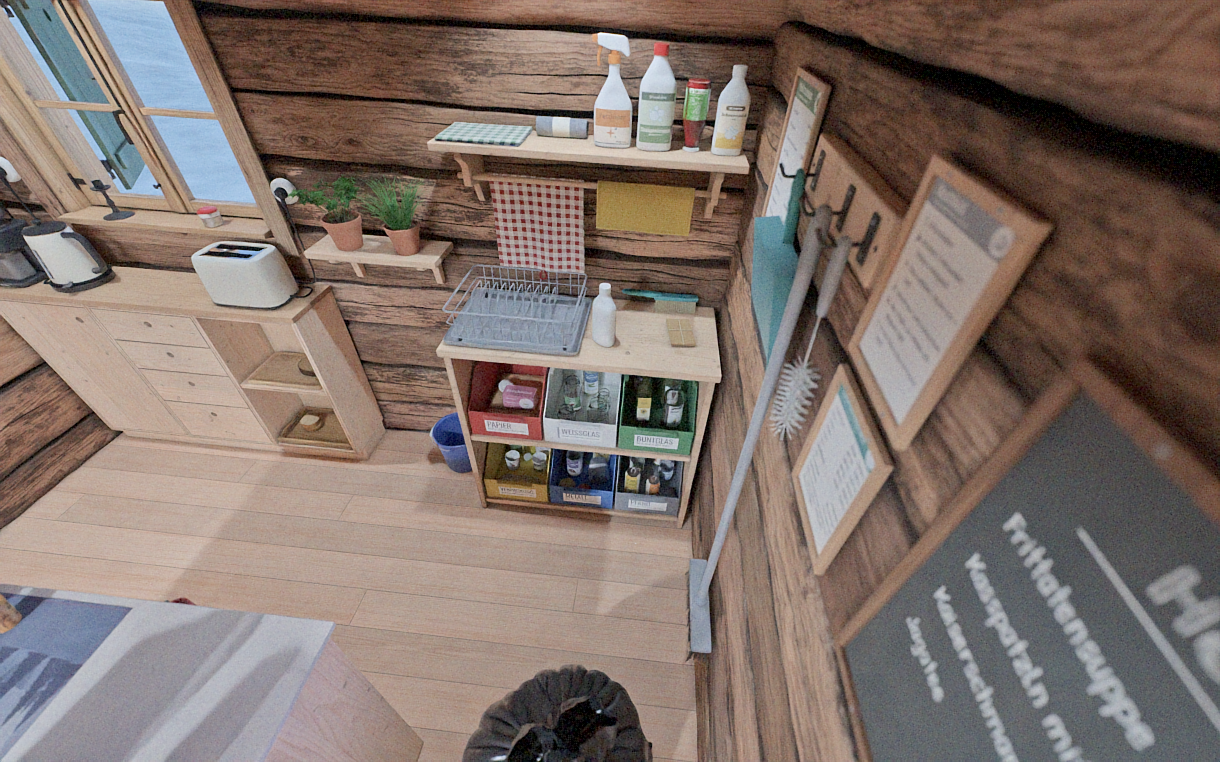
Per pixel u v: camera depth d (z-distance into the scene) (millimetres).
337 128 1507
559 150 1310
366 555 1918
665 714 1548
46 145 1685
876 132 633
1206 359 238
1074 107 337
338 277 1875
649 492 2016
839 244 564
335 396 1993
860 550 563
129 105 1581
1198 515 225
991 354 398
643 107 1274
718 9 1229
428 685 1581
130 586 1783
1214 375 235
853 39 991
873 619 503
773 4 1213
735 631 1134
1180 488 233
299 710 815
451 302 1903
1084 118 417
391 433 2421
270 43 1373
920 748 409
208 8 1402
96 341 1879
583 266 1616
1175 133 267
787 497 841
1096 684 265
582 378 2053
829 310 740
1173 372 253
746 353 1286
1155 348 262
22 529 1937
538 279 1800
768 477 963
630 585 1872
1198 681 219
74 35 1450
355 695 989
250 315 1709
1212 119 248
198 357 1885
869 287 562
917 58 542
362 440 2221
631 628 1748
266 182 1623
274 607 1749
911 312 485
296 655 823
